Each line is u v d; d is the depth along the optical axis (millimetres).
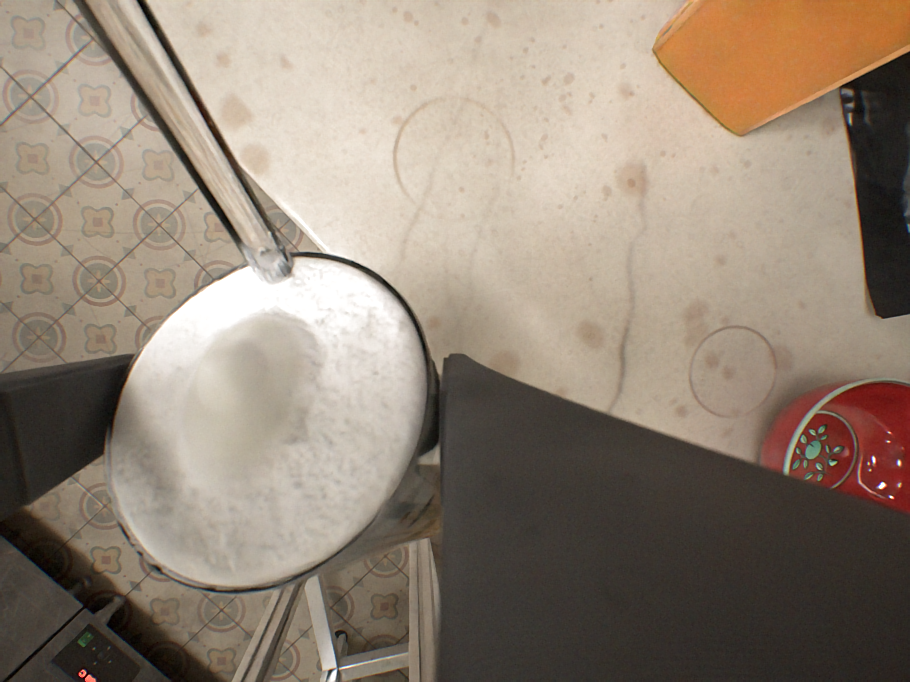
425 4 246
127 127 1113
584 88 257
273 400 76
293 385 78
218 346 79
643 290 268
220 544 71
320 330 85
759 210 270
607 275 266
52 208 1113
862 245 277
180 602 1212
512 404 56
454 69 250
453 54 249
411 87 249
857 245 277
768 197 270
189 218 1141
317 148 247
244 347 76
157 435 82
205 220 1144
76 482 1167
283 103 244
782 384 280
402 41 247
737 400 278
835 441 275
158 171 1127
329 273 90
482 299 261
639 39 257
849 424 275
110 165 1117
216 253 1152
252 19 240
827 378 282
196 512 74
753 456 282
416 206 254
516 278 262
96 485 1171
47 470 74
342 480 74
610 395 272
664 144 263
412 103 250
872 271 276
